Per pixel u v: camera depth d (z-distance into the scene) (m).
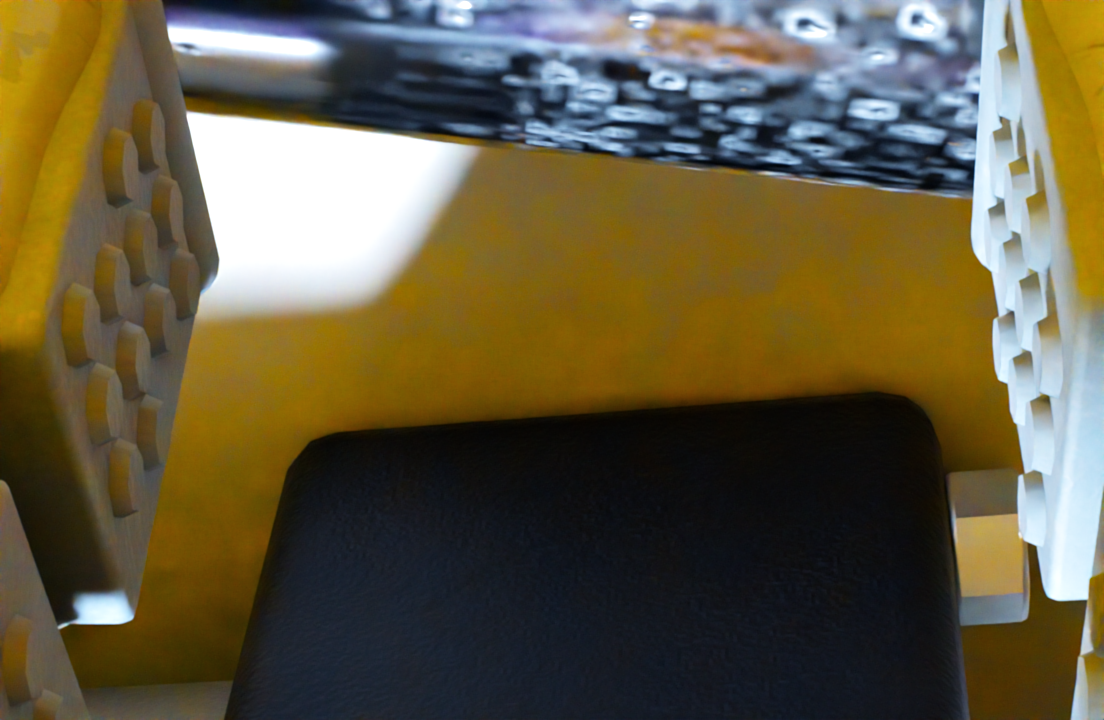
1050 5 0.095
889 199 0.167
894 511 0.161
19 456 0.092
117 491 0.096
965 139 0.116
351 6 0.111
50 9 0.097
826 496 0.163
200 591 0.188
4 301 0.088
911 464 0.165
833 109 0.115
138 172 0.101
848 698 0.146
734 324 0.173
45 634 0.087
